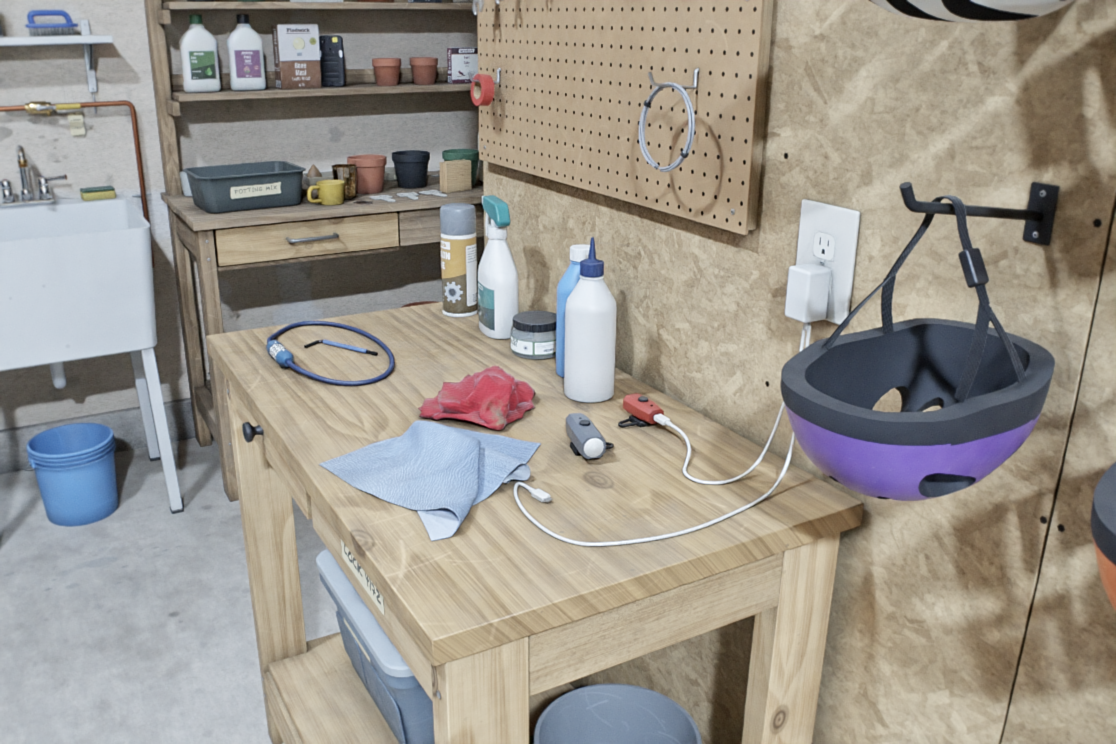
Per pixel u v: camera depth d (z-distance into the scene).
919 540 1.065
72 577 2.512
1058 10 0.825
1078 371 0.867
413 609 0.908
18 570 2.538
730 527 1.060
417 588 0.942
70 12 2.806
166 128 2.926
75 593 2.442
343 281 3.492
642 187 1.378
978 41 0.899
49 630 2.290
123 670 2.155
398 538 1.032
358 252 2.891
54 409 3.127
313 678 1.834
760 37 1.124
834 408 0.779
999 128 0.896
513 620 0.904
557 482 1.160
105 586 2.476
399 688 1.521
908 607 1.095
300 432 1.292
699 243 1.321
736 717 1.427
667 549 1.015
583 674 1.001
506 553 1.005
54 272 2.460
